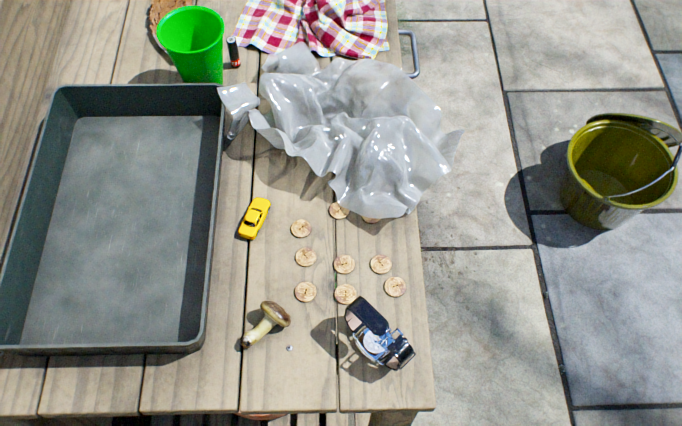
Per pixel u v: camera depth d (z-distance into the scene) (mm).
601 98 1978
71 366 651
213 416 1292
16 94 766
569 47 2093
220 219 745
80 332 666
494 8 2189
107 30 907
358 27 889
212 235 675
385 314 684
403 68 2036
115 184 764
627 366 1528
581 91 2000
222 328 674
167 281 698
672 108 1967
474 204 1766
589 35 2125
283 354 660
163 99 798
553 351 1548
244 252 722
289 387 642
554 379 1511
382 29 893
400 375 649
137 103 803
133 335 665
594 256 1686
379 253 723
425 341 668
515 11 2182
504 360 1534
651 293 1630
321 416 1465
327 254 722
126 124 813
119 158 785
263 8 930
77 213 742
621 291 1632
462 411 1469
